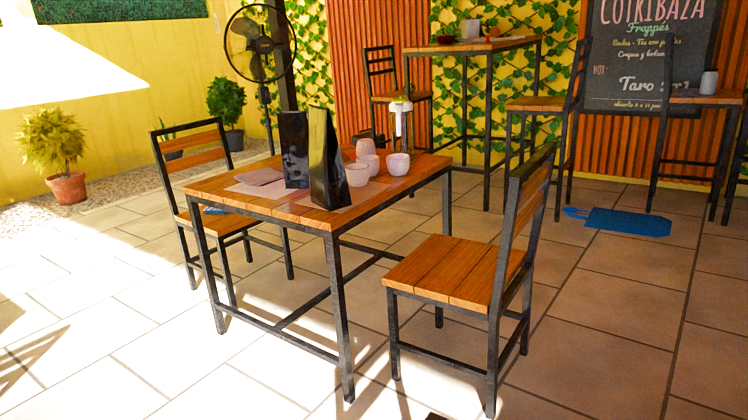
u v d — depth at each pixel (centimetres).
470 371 155.0
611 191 341.2
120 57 472.5
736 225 276.4
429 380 176.5
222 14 555.9
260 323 189.5
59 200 402.9
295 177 172.3
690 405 156.9
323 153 143.5
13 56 402.8
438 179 395.6
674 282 225.6
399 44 430.6
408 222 316.0
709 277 227.4
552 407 160.3
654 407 157.2
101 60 458.9
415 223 313.6
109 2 458.6
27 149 377.9
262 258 282.0
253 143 576.8
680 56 304.4
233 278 261.5
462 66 393.2
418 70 428.4
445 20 398.0
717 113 306.7
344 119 502.3
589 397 163.2
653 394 162.4
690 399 159.2
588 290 224.6
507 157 301.4
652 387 165.4
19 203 419.5
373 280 248.2
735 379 166.1
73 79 442.2
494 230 294.4
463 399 166.6
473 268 163.2
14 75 405.6
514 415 158.3
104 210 384.8
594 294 221.1
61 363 202.5
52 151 379.6
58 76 432.0
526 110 284.7
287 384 180.2
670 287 221.9
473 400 165.8
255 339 208.1
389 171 180.1
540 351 187.0
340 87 488.8
